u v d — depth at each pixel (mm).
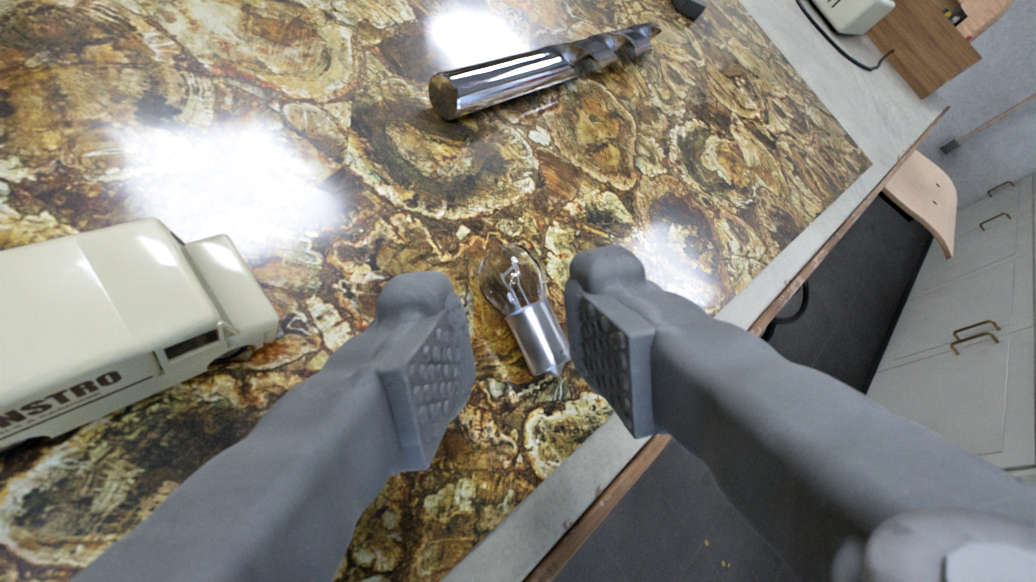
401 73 191
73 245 86
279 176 145
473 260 167
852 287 2232
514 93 205
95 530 93
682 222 242
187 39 150
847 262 2328
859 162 424
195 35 152
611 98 262
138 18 145
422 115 186
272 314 111
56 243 85
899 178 1087
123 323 85
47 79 125
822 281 2111
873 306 2252
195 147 136
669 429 80
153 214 123
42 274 82
